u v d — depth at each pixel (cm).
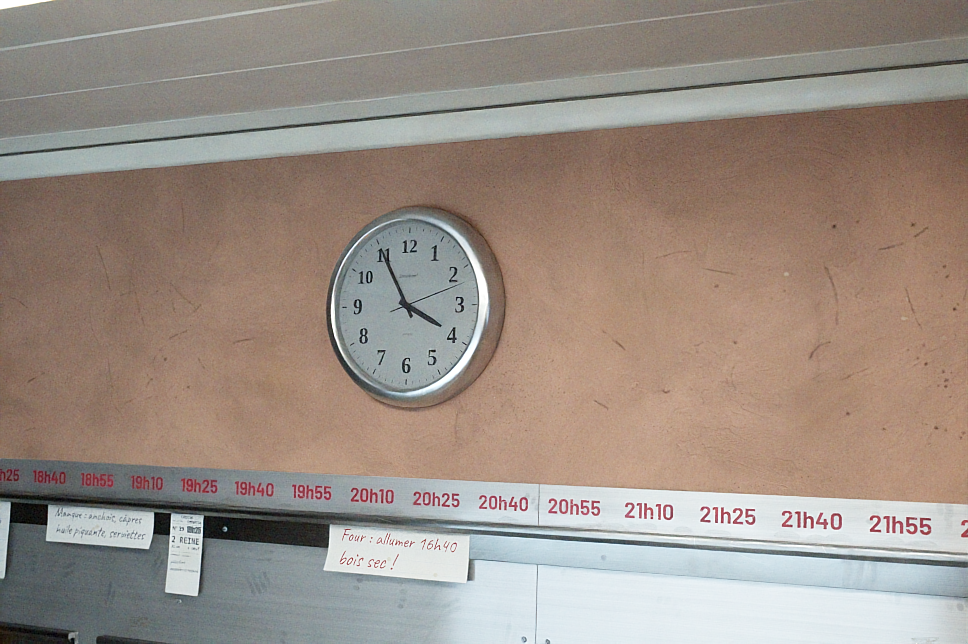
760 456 218.8
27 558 292.4
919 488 206.9
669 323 227.6
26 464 294.4
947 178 208.0
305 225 264.0
